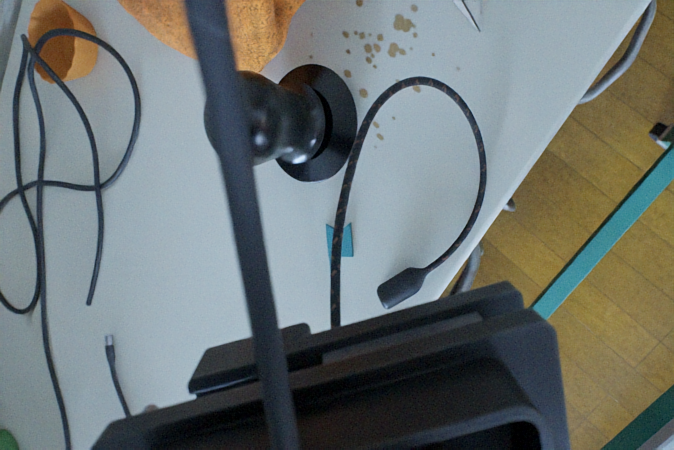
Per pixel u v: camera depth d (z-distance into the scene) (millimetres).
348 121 274
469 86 255
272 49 270
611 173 961
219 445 92
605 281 994
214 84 57
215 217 341
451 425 80
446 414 83
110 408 424
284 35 272
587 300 1014
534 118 243
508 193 255
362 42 276
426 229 276
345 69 283
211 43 54
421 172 273
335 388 97
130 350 401
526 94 243
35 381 469
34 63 359
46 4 354
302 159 269
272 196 318
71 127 393
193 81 332
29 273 447
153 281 377
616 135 948
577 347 1036
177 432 98
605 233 800
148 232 372
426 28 260
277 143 222
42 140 403
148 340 390
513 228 1059
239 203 68
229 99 59
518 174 251
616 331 999
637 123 930
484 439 101
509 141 250
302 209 309
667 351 964
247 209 69
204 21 52
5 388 494
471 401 84
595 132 963
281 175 313
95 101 377
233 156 64
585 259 819
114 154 376
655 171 757
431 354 96
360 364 99
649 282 960
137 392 405
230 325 350
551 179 1011
